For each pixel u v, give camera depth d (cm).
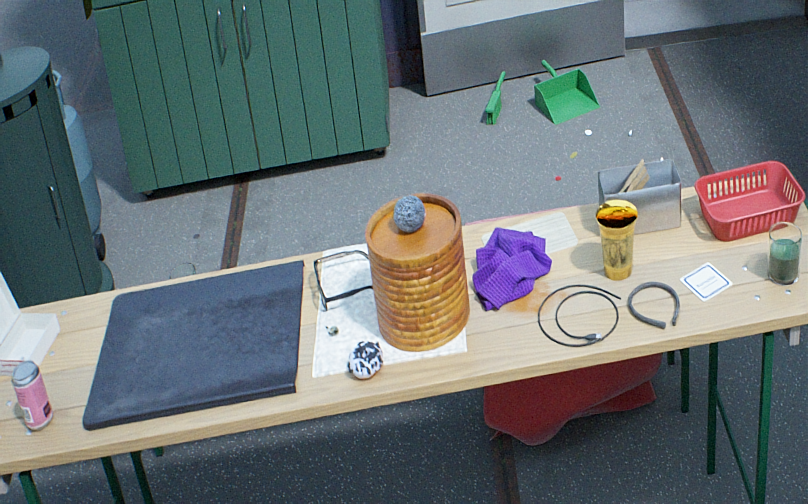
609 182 271.8
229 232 426.8
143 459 336.7
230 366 238.4
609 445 335.7
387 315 237.2
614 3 504.9
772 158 449.9
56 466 335.0
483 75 501.1
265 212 435.9
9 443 222.5
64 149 367.2
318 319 248.9
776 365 359.0
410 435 341.6
